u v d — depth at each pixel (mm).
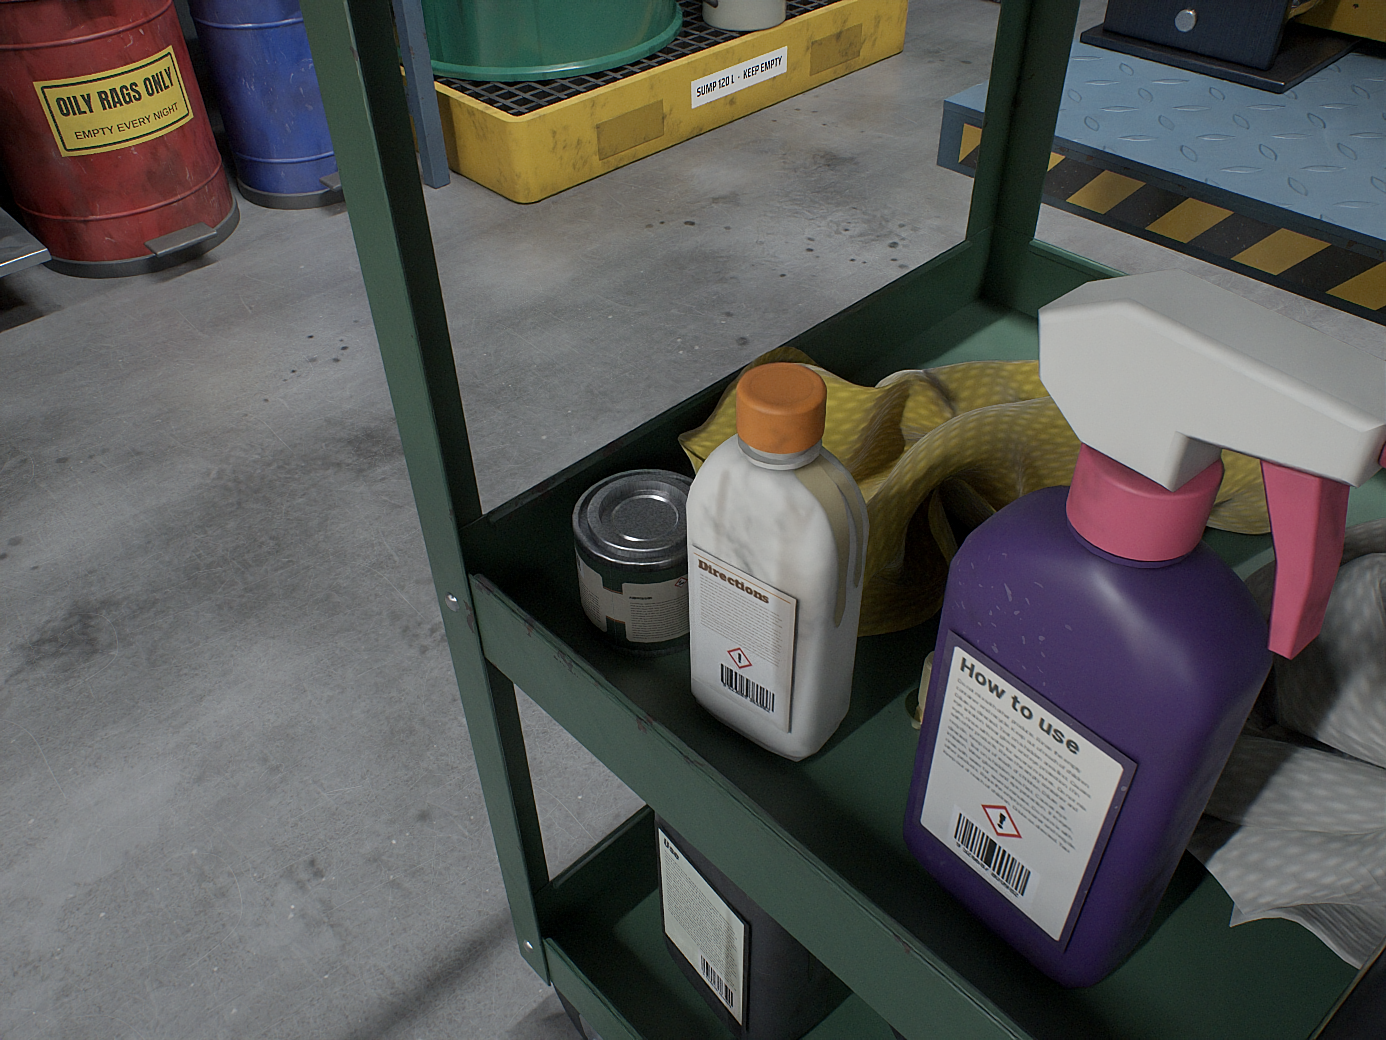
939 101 2269
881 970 366
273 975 921
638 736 423
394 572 1276
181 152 1769
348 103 352
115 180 1717
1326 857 386
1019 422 525
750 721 455
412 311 392
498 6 1923
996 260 713
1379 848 382
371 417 1502
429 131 1956
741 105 2207
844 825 437
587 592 497
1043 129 648
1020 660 320
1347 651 408
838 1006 688
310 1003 902
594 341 1629
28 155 1682
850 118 2215
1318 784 396
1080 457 289
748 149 2117
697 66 2079
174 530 1339
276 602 1244
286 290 1762
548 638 448
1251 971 390
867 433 542
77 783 1069
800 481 380
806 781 453
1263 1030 375
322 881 984
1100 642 295
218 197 1870
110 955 937
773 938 570
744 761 461
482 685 524
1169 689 287
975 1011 334
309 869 993
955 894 404
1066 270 679
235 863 1000
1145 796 309
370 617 1223
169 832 1025
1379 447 230
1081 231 1843
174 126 1743
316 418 1503
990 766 353
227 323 1691
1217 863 397
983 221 693
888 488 510
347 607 1236
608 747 450
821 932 386
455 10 1943
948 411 555
